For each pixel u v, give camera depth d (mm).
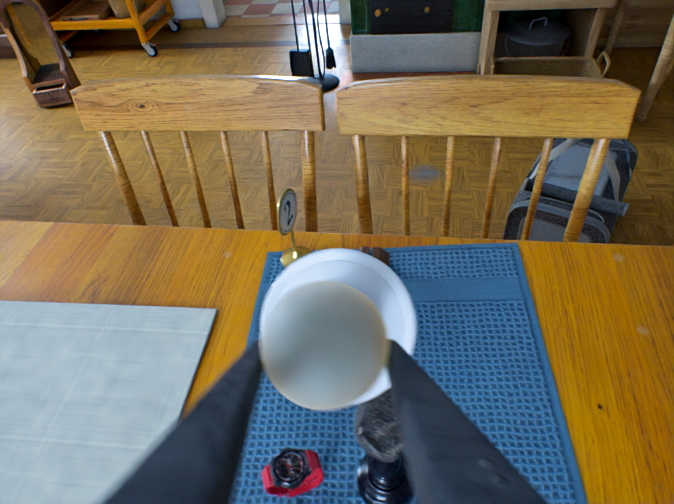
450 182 805
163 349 556
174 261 663
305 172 841
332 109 2402
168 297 618
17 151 2369
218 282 629
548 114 709
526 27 2194
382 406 357
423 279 601
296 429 481
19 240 720
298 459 414
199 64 2892
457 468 92
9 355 569
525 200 1430
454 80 705
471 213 1798
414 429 107
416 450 103
